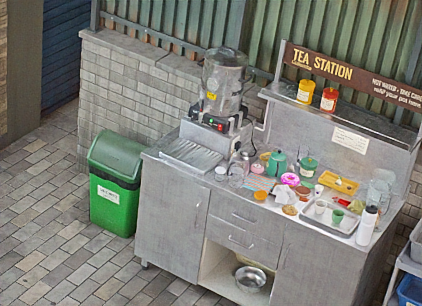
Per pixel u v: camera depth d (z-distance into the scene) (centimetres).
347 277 434.0
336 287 440.5
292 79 491.0
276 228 445.0
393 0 440.6
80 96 569.8
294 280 453.4
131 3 528.9
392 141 433.7
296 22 476.6
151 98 538.6
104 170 521.8
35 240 529.9
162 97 533.2
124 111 554.7
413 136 441.3
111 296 496.2
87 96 566.4
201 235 475.2
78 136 587.5
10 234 531.9
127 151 518.5
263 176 466.6
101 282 505.1
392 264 494.8
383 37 451.5
